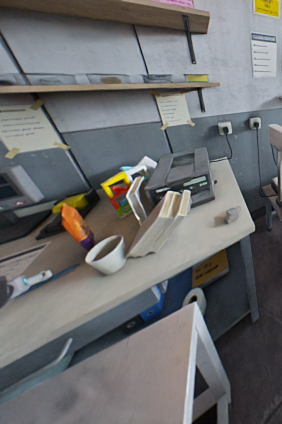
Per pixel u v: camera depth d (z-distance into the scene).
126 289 0.379
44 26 0.545
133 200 0.500
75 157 0.689
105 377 0.276
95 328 0.381
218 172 0.872
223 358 0.718
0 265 0.436
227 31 0.843
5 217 0.537
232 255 0.986
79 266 0.430
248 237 0.572
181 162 0.787
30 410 0.250
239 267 0.920
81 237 0.428
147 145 0.816
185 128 0.886
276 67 1.061
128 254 0.421
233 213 0.561
